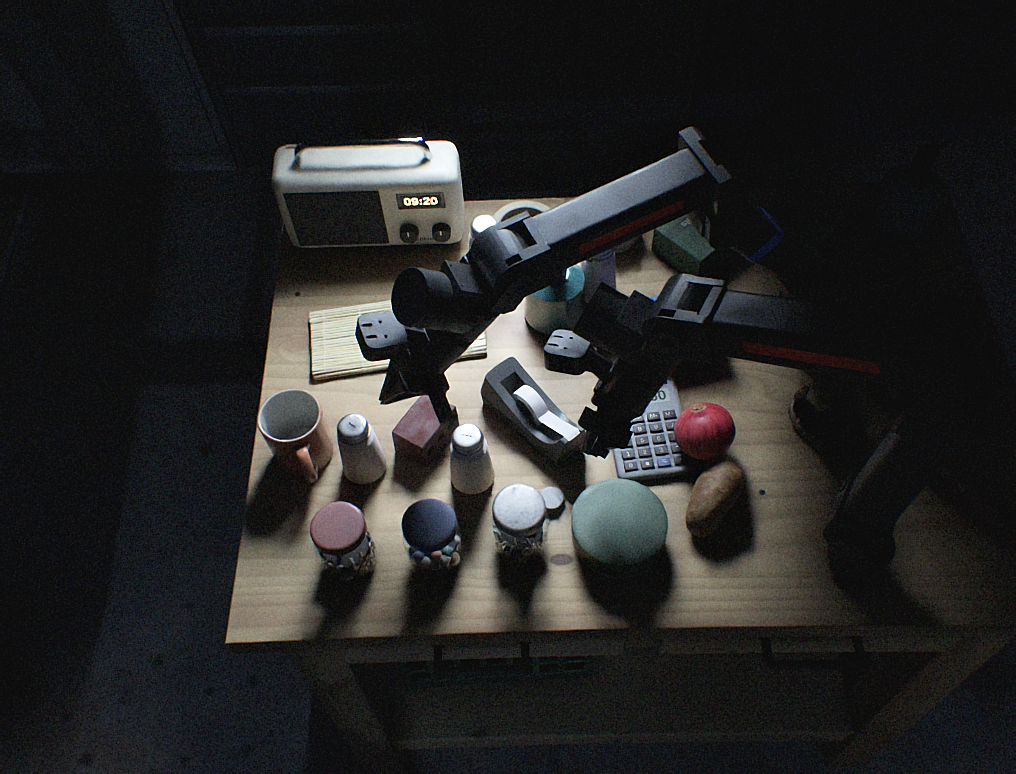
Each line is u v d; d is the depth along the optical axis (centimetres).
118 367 247.2
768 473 129.8
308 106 261.2
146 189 278.8
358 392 138.5
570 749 195.4
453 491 129.8
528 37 245.8
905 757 193.4
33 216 274.3
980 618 119.0
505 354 141.2
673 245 145.1
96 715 202.5
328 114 263.4
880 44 251.3
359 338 107.9
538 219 105.4
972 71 259.5
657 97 262.1
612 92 260.3
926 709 159.3
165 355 248.7
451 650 131.4
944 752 193.8
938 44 252.1
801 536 125.0
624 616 120.1
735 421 134.1
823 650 133.2
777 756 193.9
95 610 214.0
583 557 122.7
